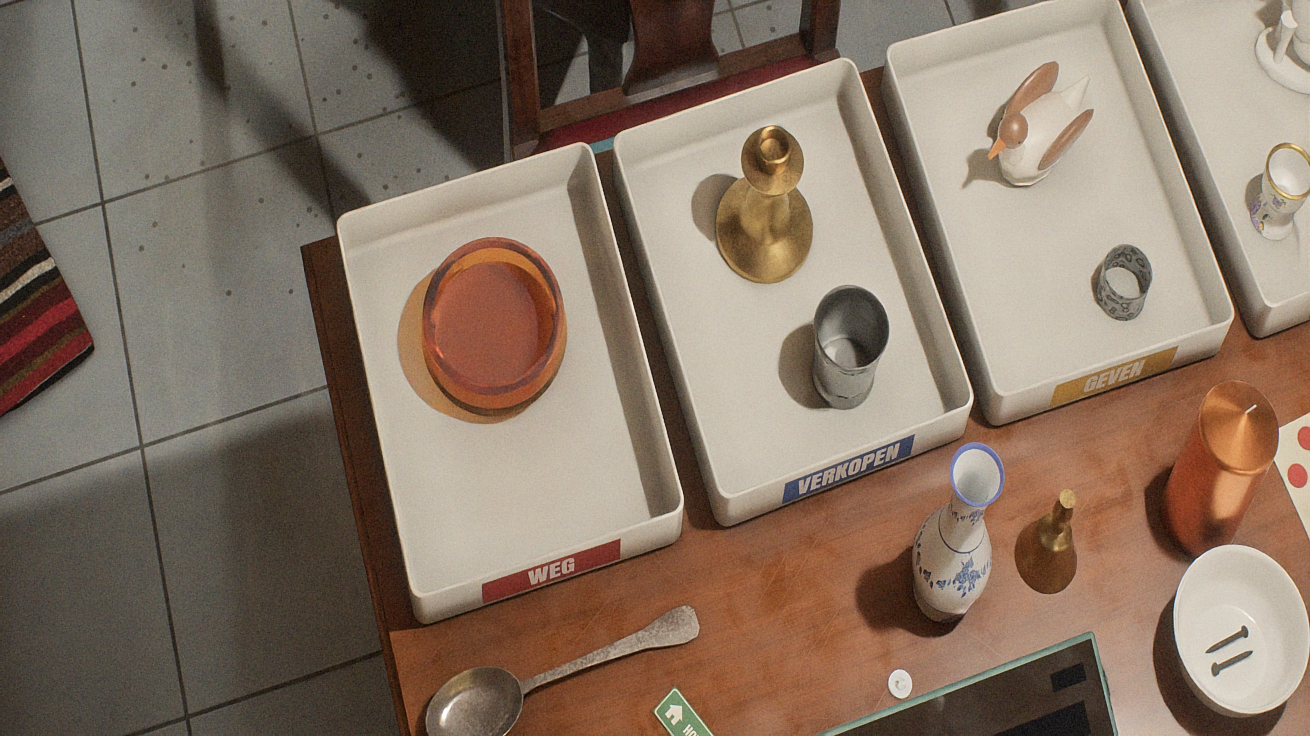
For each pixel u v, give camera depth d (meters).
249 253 2.757
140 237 2.761
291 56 2.878
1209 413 1.676
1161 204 1.907
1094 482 1.800
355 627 2.560
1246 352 1.855
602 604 1.742
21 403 2.655
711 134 1.911
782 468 1.792
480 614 1.735
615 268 1.832
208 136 2.824
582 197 1.889
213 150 2.816
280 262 2.753
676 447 1.800
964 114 1.937
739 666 1.725
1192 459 1.698
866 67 2.902
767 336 1.841
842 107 1.935
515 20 2.168
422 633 1.727
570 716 1.704
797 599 1.750
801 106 1.929
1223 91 1.959
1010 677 1.669
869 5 2.943
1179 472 1.732
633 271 1.865
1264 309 1.823
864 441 1.805
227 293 2.732
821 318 1.790
